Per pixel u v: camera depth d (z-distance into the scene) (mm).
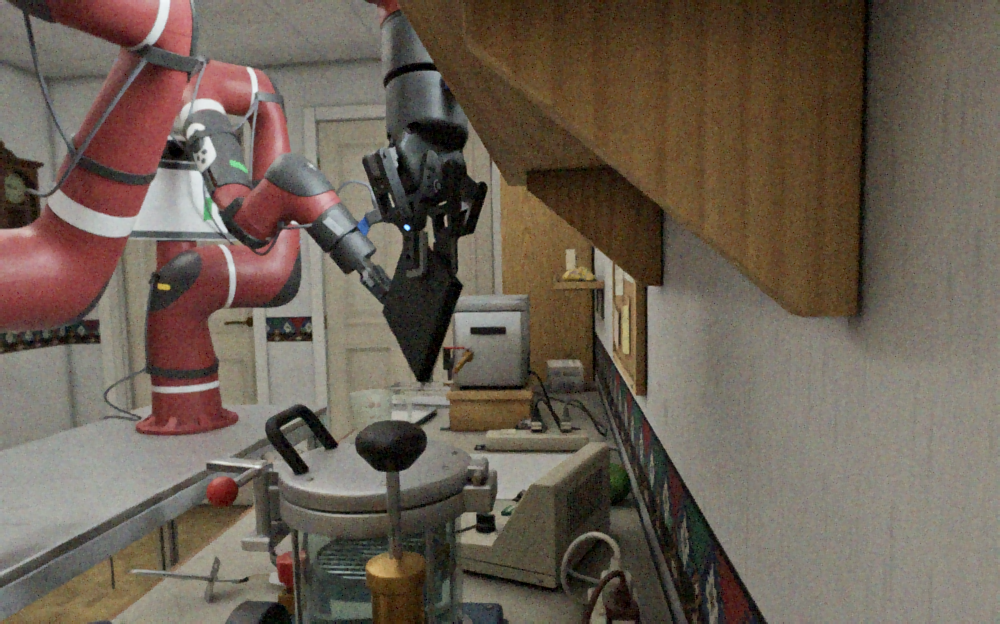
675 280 669
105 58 3136
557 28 255
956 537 195
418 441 417
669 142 254
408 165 574
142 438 1342
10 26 2722
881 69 237
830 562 287
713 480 510
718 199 254
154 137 867
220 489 472
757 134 251
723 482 478
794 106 249
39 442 1325
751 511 407
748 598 415
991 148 177
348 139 3303
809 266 253
